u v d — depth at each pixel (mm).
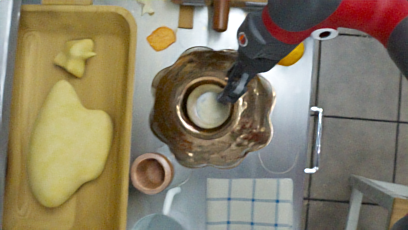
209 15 1228
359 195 1891
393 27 843
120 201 1130
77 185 1180
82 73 1224
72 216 1228
